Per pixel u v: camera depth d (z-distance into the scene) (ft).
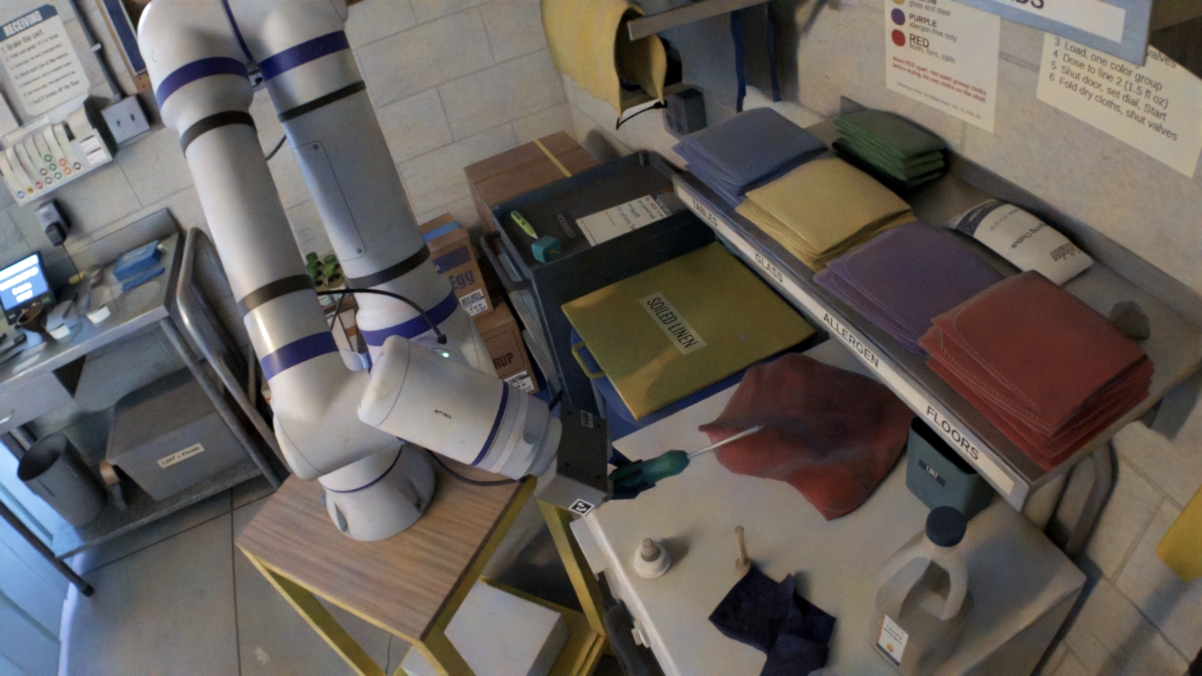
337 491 3.666
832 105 3.514
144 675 6.306
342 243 3.266
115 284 6.347
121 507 7.068
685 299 4.778
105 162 6.062
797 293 2.570
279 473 8.208
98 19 5.557
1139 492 2.460
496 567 6.704
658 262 5.338
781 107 3.979
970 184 2.782
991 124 2.558
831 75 3.411
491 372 3.618
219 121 2.701
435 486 4.049
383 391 2.344
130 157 6.358
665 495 3.543
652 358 4.411
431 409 2.395
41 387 5.678
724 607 3.017
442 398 2.408
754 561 3.163
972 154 2.731
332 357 2.789
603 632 5.446
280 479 7.464
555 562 6.631
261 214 2.730
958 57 2.569
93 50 5.615
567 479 2.528
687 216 5.211
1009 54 2.325
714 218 3.005
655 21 2.842
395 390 2.354
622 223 5.370
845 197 2.613
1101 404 1.729
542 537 6.875
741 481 3.513
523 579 6.550
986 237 2.425
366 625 6.437
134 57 5.683
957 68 2.600
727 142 3.047
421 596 3.514
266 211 2.749
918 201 2.756
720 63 3.596
